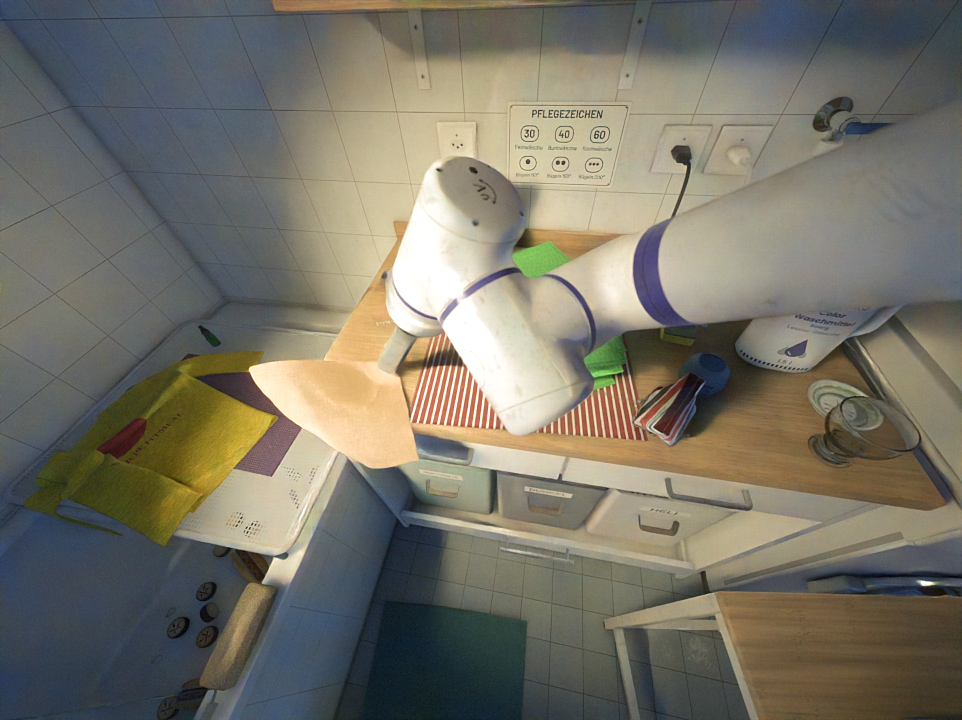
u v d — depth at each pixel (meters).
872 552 0.635
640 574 1.190
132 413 0.930
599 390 0.613
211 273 1.231
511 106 0.691
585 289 0.328
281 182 0.912
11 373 0.805
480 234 0.281
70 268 0.884
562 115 0.689
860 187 0.172
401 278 0.361
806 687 0.452
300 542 0.765
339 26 0.648
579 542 1.118
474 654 1.066
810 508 0.609
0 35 0.741
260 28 0.671
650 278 0.287
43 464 0.853
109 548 0.967
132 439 0.878
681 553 1.120
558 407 0.290
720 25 0.563
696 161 0.706
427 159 0.801
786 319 0.553
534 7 0.584
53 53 0.773
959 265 0.155
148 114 0.838
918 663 0.464
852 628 0.488
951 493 0.531
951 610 0.498
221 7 0.658
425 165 0.813
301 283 1.190
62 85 0.822
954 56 0.548
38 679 0.847
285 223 1.010
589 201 0.810
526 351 0.296
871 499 0.497
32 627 0.833
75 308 0.901
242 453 0.842
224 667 0.594
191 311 1.198
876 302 0.192
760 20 0.552
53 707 0.870
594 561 1.220
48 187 0.831
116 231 0.968
